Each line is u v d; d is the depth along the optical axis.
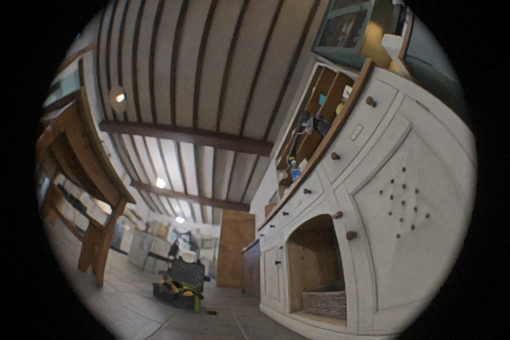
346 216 0.394
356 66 0.698
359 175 0.375
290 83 1.898
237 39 1.369
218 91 1.985
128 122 2.093
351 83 0.847
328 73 1.032
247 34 1.315
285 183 1.828
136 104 1.823
